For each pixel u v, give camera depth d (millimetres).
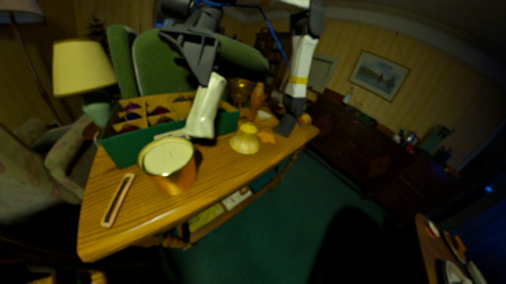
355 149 1124
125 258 285
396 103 841
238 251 547
